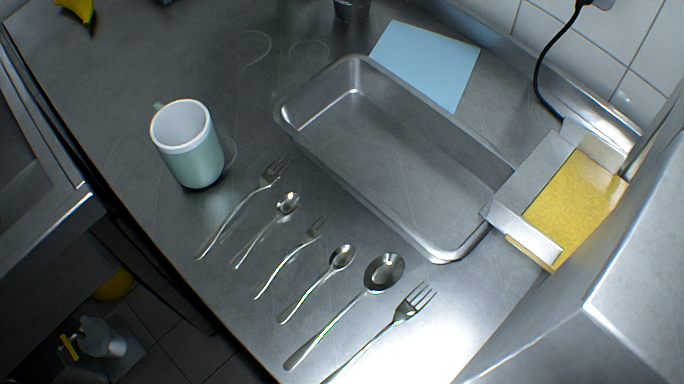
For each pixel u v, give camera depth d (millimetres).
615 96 685
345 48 796
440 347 569
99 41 826
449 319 586
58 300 830
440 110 652
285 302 596
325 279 610
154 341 1428
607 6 562
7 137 951
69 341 1146
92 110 744
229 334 1447
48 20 874
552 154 501
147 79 772
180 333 1444
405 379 552
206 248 625
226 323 583
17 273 606
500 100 746
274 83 760
